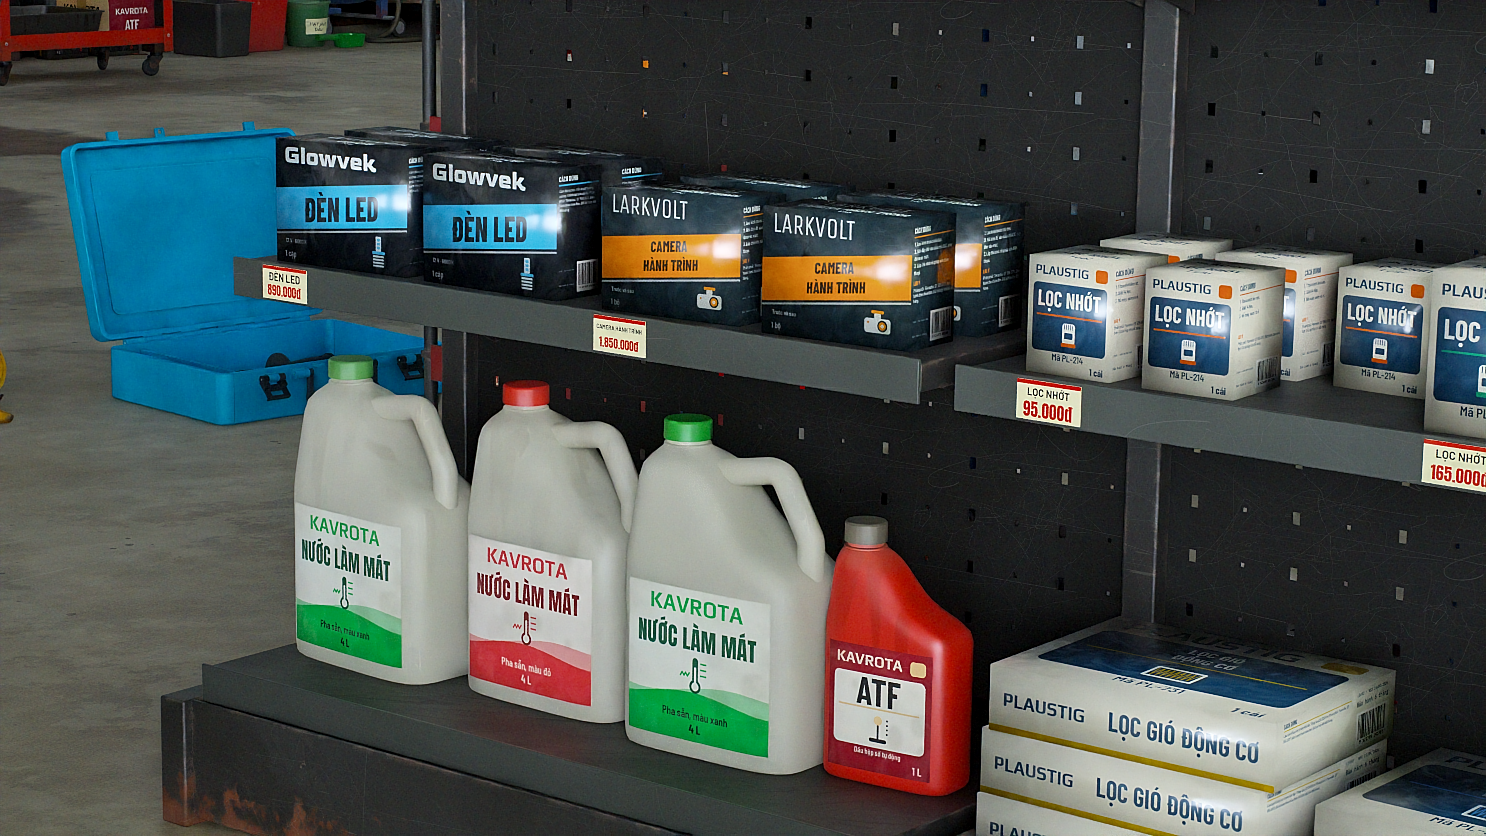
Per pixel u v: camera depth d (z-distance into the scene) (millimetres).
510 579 3001
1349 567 2767
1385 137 2687
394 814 2974
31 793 3254
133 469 4782
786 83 3079
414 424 3145
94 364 5631
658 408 3242
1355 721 2532
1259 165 2766
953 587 3039
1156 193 2812
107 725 3490
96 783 3289
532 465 2979
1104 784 2526
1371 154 2697
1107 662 2589
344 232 3045
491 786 2888
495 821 2891
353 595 3109
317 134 3115
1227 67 2772
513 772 2888
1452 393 2337
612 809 2816
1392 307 2481
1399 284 2474
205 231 5521
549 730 2946
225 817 3127
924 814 2720
